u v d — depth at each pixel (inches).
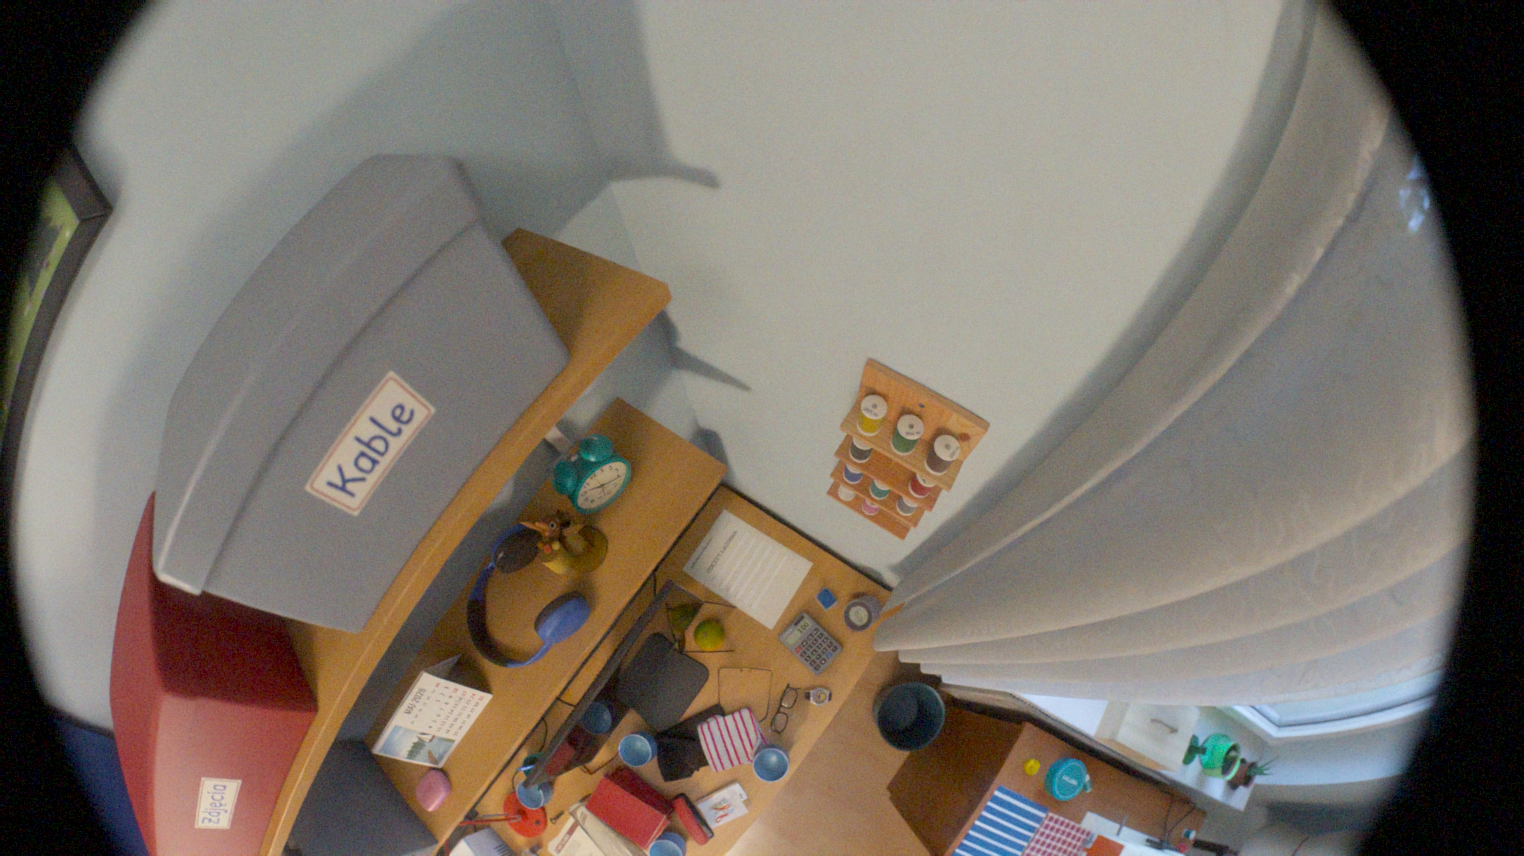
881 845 50.25
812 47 8.52
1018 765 31.67
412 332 7.04
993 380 14.36
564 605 19.09
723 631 41.76
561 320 12.35
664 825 31.09
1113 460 8.56
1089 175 6.89
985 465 18.44
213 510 4.05
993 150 8.16
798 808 55.20
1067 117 6.20
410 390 7.57
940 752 47.74
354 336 5.86
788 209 14.19
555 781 36.66
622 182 18.11
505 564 21.06
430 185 5.72
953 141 8.67
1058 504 11.11
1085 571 12.06
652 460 25.05
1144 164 5.63
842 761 58.05
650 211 18.86
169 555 3.13
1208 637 5.73
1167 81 3.79
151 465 5.43
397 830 13.71
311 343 5.12
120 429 3.92
